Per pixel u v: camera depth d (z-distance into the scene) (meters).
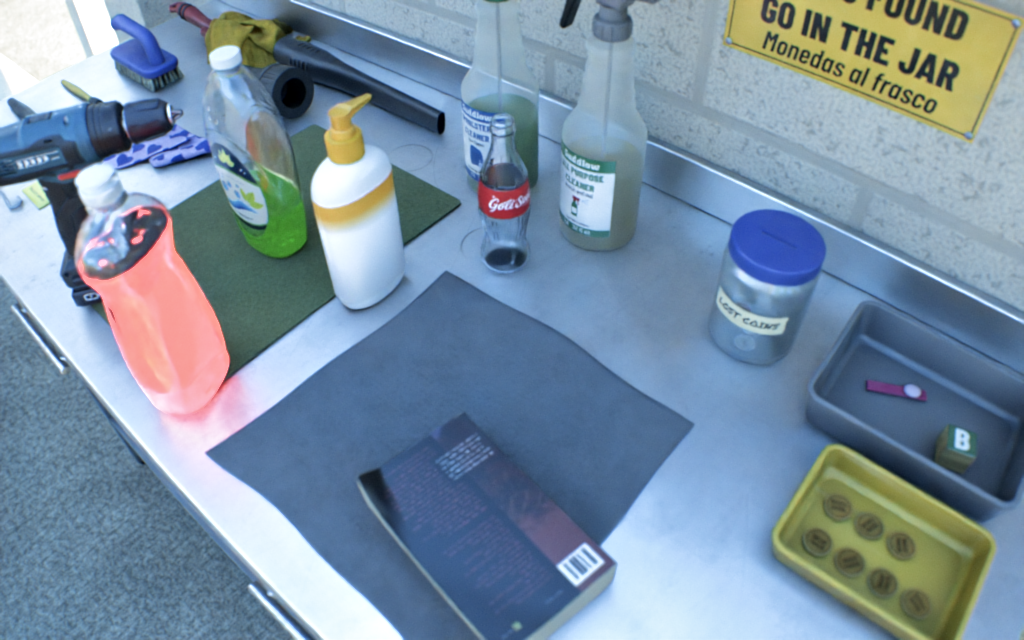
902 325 0.675
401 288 0.770
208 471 0.620
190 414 0.661
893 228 0.709
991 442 0.621
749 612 0.530
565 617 0.516
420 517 0.547
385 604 0.537
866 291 0.756
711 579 0.550
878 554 0.553
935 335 0.656
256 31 1.126
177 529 1.547
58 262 0.810
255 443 0.636
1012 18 0.523
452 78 1.005
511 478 0.570
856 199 0.720
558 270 0.785
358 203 0.655
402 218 0.842
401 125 0.981
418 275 0.783
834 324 0.727
